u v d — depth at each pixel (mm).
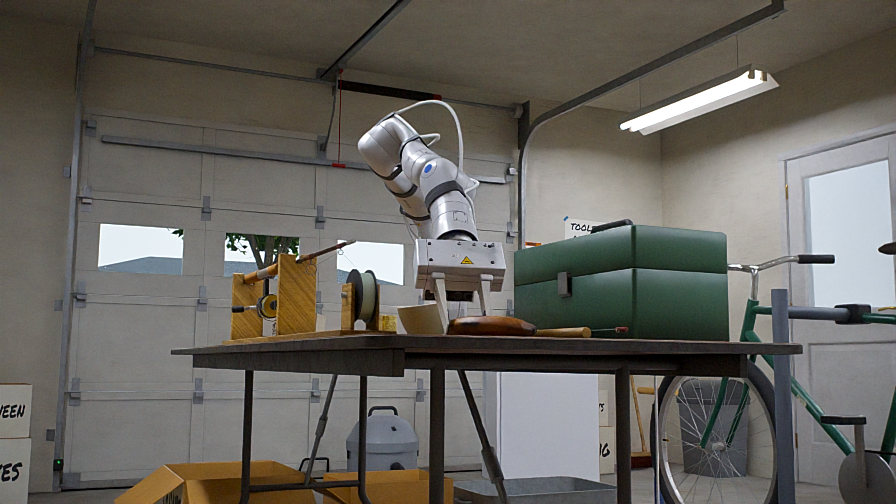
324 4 4723
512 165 6145
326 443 5382
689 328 1458
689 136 6488
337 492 3220
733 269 2816
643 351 1299
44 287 4846
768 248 5721
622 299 1447
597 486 3506
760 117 5854
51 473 4763
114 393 4896
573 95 6283
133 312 4990
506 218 6087
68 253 4813
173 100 5251
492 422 4536
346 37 5200
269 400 5263
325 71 5498
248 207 5326
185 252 5141
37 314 4817
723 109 6179
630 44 5273
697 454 5723
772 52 5387
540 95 6289
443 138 5991
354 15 4869
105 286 4936
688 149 6489
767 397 2679
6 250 4786
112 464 4860
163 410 5003
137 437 4929
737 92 5189
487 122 6151
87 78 5058
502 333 1258
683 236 1474
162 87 5232
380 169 1823
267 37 5211
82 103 5032
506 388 4464
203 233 5196
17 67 4907
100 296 4919
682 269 1465
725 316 1494
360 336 1163
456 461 5726
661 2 4659
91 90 5060
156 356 5018
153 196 5098
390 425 4074
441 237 1472
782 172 5635
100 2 4722
